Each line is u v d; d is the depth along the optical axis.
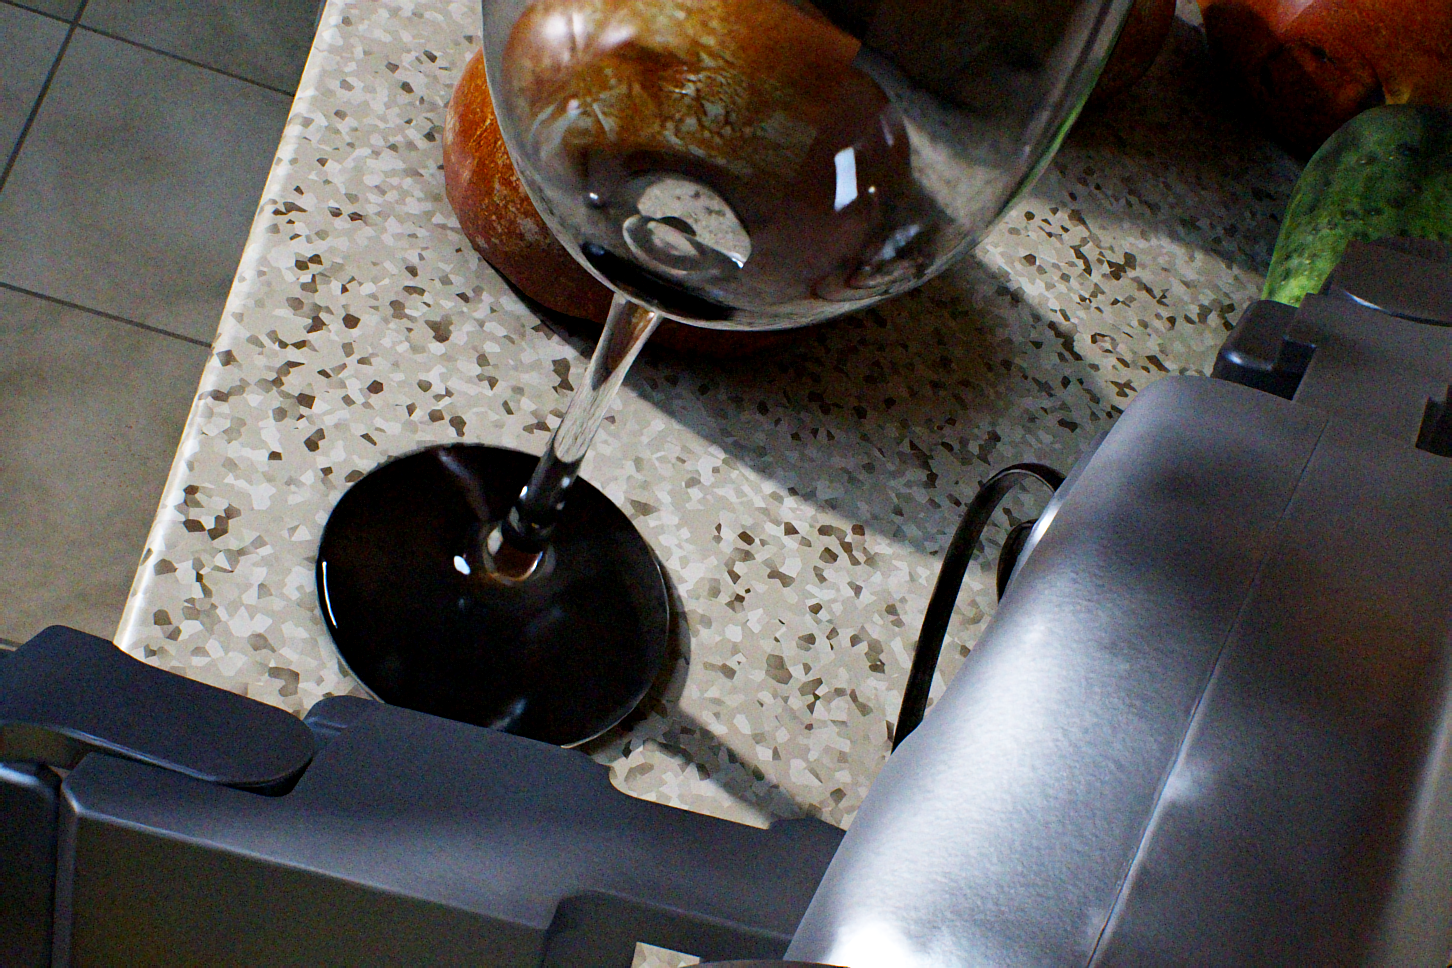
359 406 0.391
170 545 0.358
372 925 0.133
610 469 0.405
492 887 0.134
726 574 0.400
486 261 0.426
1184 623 0.133
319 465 0.380
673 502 0.406
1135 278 0.504
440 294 0.416
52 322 1.494
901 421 0.443
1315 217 0.480
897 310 0.464
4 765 0.142
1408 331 0.198
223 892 0.134
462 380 0.405
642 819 0.145
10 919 0.145
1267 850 0.121
